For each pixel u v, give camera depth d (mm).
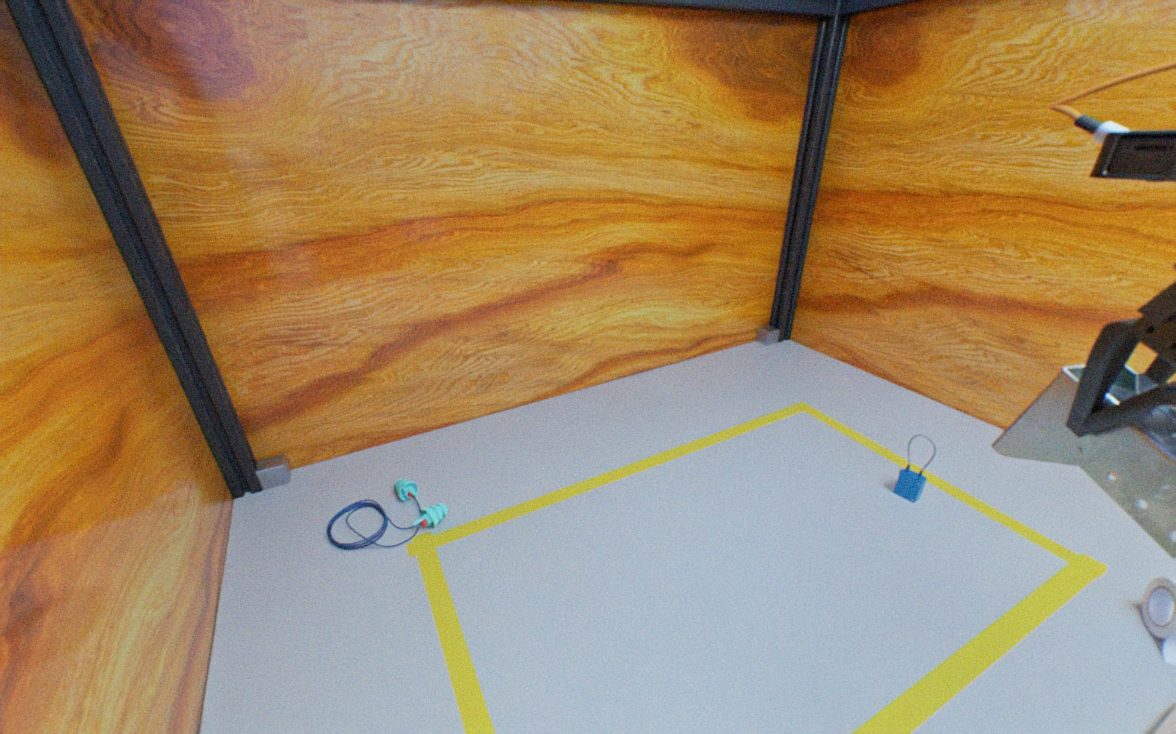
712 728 457
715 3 793
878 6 843
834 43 929
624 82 817
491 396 945
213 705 490
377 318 789
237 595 605
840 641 528
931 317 922
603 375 1051
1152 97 626
